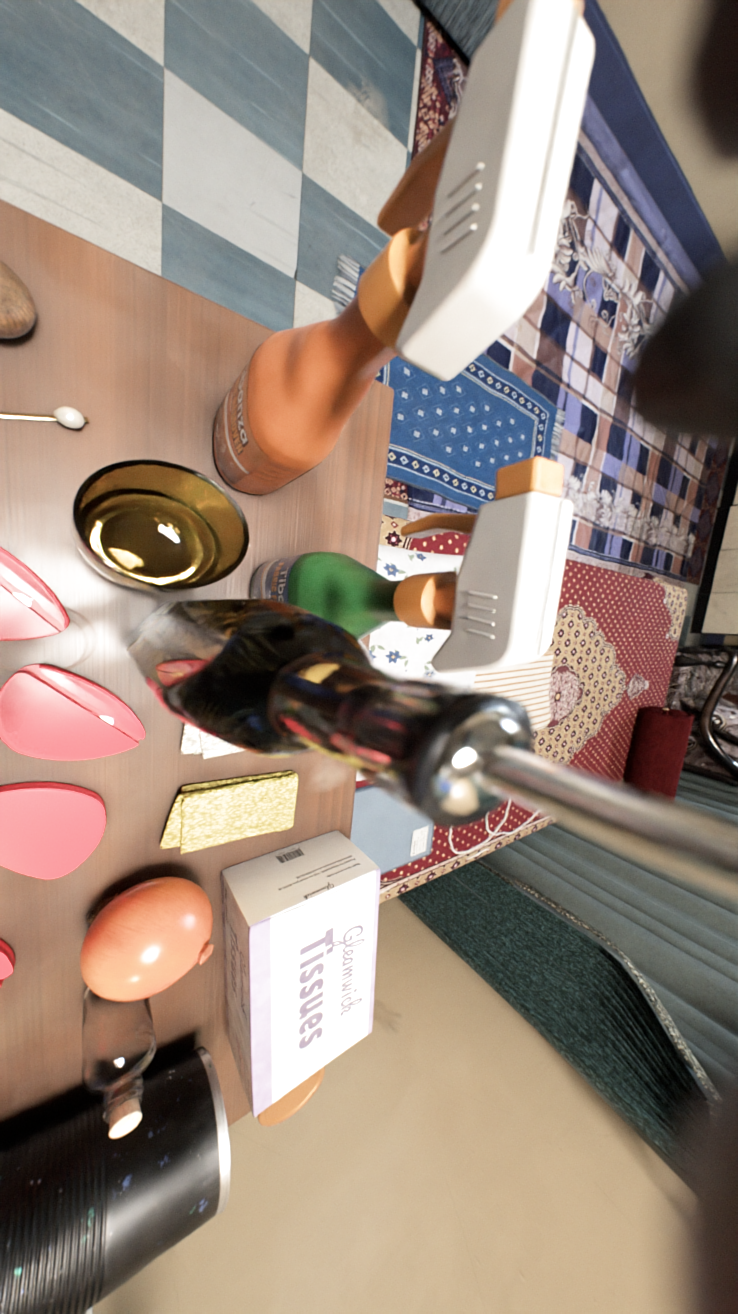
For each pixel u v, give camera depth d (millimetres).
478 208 101
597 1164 601
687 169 1630
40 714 231
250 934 271
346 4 927
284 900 294
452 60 1097
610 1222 543
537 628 136
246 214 891
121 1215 236
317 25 902
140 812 284
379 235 1073
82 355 222
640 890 1165
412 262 124
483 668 144
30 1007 267
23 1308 205
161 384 245
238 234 889
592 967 846
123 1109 215
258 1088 300
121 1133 212
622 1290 487
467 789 58
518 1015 824
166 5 756
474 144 102
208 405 262
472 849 1113
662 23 1243
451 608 154
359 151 1004
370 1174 577
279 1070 309
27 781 243
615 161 1549
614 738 1540
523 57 91
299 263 972
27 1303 207
